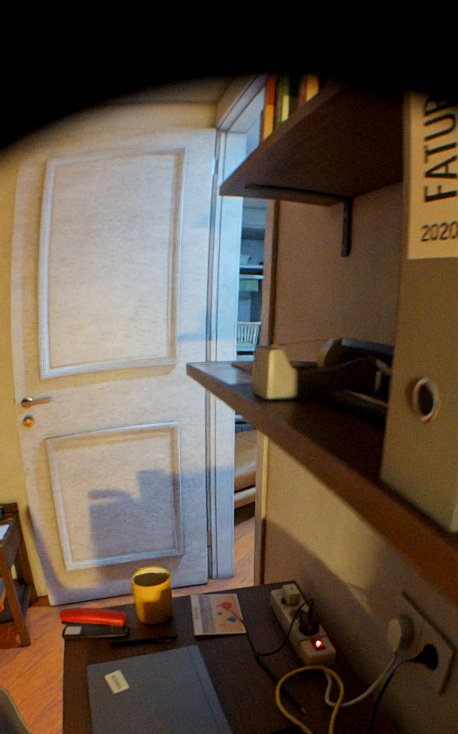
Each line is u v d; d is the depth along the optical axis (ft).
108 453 6.495
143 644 3.077
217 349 6.263
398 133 0.987
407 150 0.494
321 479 1.045
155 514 7.279
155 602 3.150
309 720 2.599
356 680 2.882
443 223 0.503
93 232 4.562
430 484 0.718
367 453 1.020
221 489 7.548
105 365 5.742
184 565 7.957
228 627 3.254
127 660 2.835
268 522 4.563
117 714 2.462
